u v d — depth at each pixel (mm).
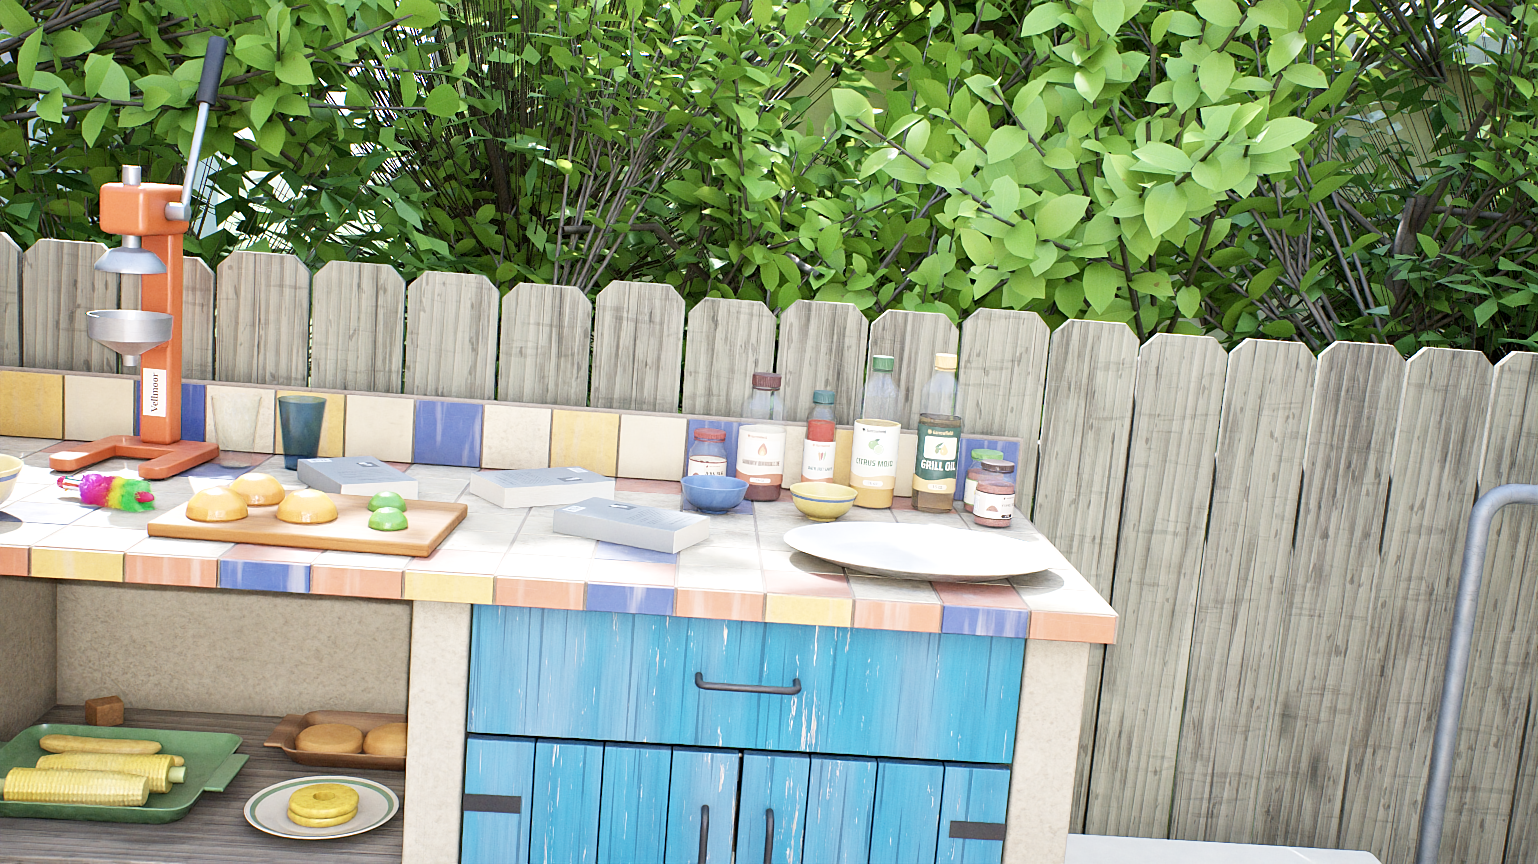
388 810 2033
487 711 1821
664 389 2375
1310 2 3535
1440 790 2443
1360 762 2533
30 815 1954
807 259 4636
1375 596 2485
